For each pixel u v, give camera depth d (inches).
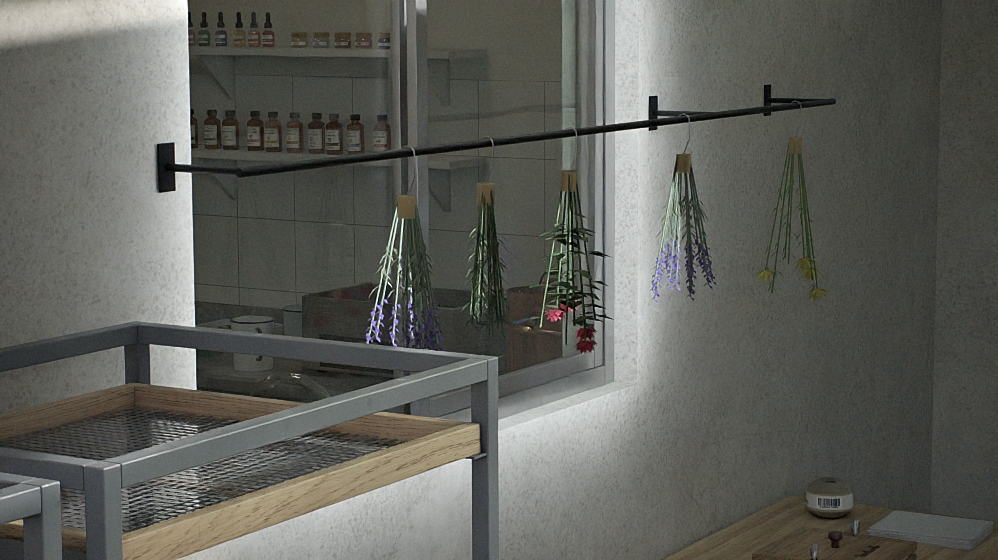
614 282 148.14
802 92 169.13
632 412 147.80
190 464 72.80
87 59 98.79
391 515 122.94
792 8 166.40
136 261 102.62
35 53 95.88
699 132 153.87
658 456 151.67
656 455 151.39
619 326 148.34
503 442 133.16
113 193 100.91
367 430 91.66
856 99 178.80
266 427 76.31
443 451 87.02
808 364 173.77
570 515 141.18
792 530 160.11
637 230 146.74
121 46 100.71
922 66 191.54
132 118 101.70
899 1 185.69
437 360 90.30
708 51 154.26
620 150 146.70
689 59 151.73
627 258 147.39
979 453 197.93
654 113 147.04
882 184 185.12
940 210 197.15
